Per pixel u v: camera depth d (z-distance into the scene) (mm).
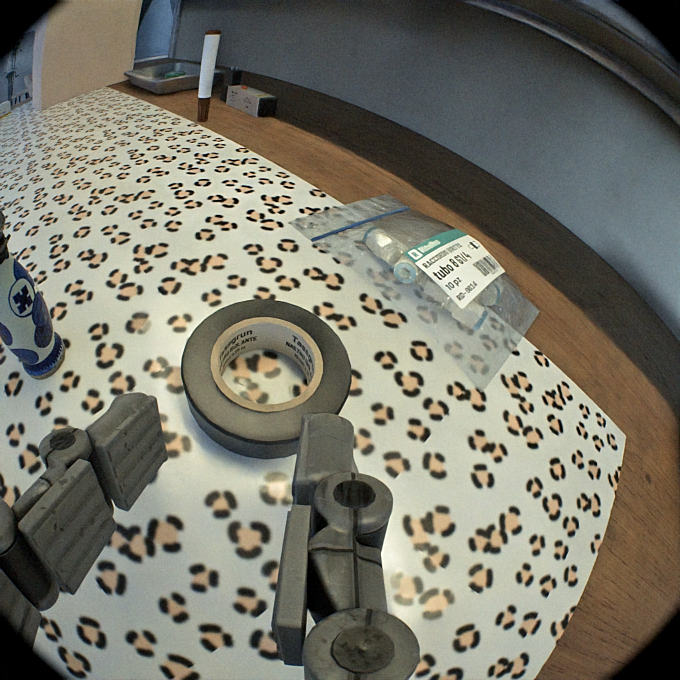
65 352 131
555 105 316
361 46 437
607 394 201
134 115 331
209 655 75
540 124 348
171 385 138
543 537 127
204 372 125
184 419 130
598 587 109
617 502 145
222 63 639
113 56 410
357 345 175
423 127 467
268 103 354
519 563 117
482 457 150
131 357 140
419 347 184
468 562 116
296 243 215
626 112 247
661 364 257
